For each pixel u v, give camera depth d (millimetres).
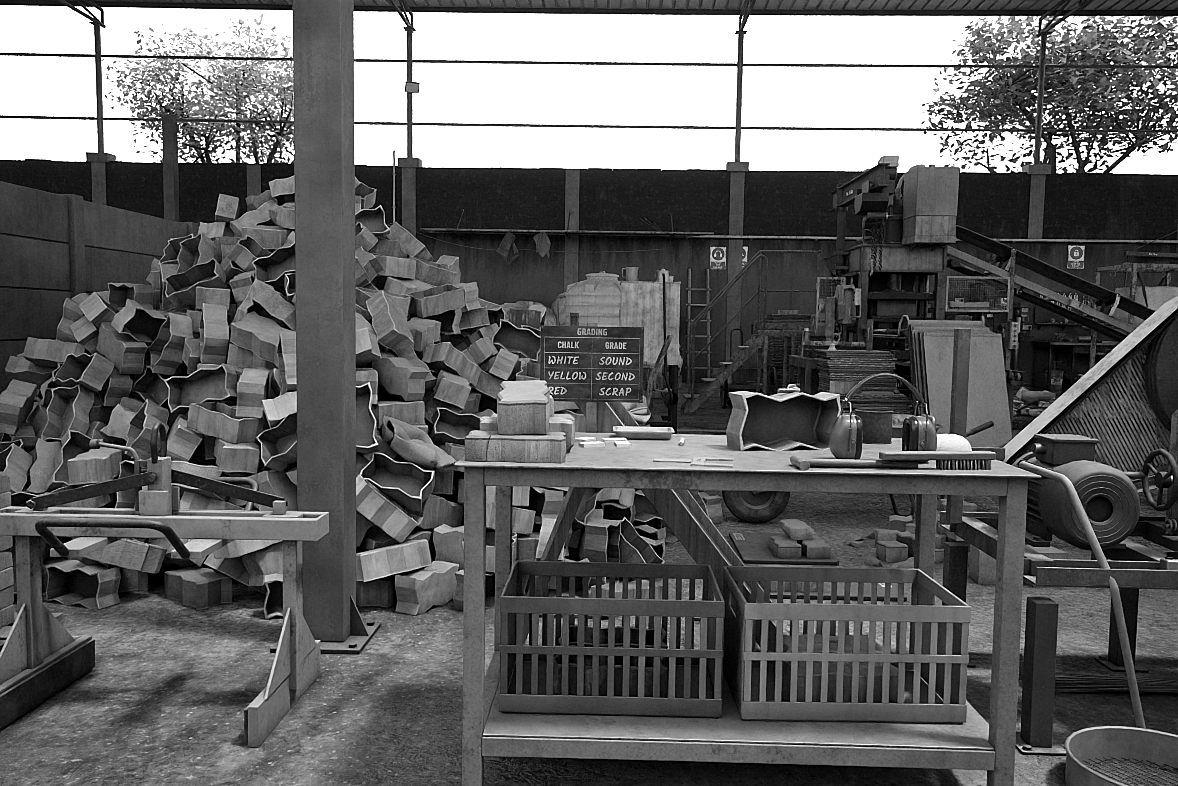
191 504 3957
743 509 5518
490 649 3352
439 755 2536
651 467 2192
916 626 2346
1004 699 2227
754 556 4668
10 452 4189
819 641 2623
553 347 2842
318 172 3230
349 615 3412
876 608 2340
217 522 2737
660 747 2254
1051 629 2606
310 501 3317
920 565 2808
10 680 2725
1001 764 2239
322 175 3230
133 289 5301
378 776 2416
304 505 3318
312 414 3293
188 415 4042
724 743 2251
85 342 4724
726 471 2180
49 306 6393
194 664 3173
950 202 10104
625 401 2850
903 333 9113
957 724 2369
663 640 2627
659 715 2377
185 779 2391
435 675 3101
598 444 2534
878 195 9587
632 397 2848
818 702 2358
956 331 3091
